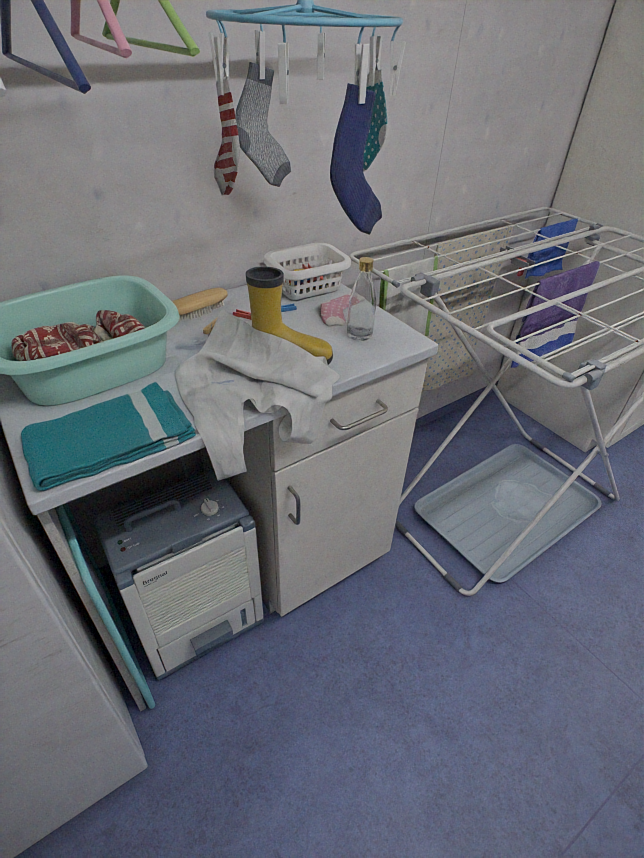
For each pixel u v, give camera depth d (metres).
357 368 1.036
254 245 1.279
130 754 1.109
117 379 0.950
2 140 0.881
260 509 1.245
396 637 1.512
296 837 1.146
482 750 1.291
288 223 1.300
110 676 1.219
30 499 0.747
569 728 1.336
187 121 1.033
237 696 1.372
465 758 1.276
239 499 1.258
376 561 1.714
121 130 0.975
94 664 0.982
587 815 1.193
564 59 1.536
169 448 0.839
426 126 1.380
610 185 1.707
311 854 1.125
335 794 1.210
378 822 1.172
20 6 0.802
